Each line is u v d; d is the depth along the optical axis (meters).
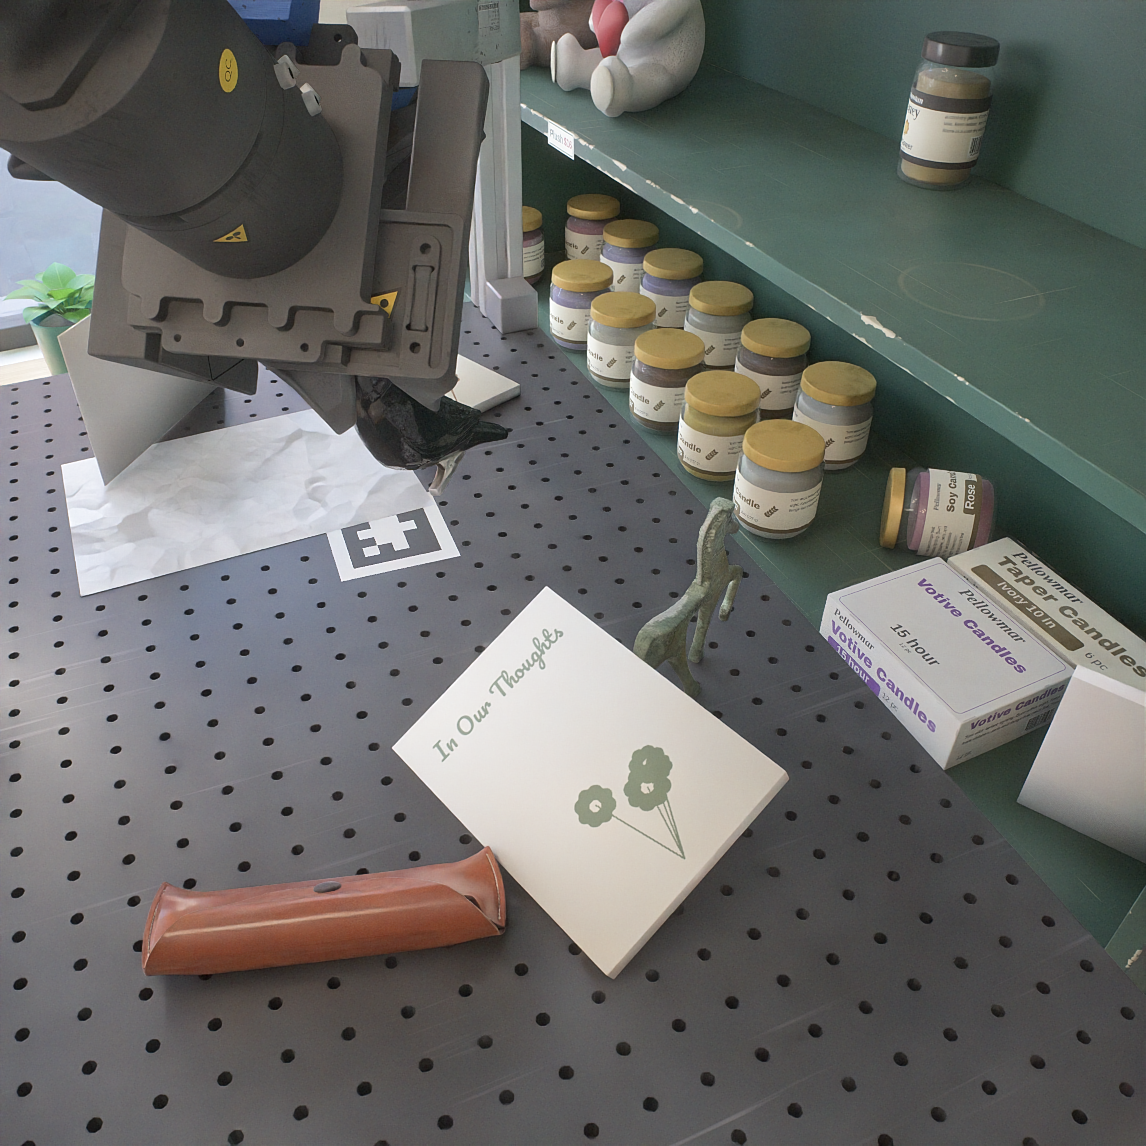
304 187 0.266
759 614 0.630
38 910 0.463
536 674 0.524
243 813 0.508
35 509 0.710
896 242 0.770
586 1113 0.396
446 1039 0.419
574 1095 0.402
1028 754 0.767
